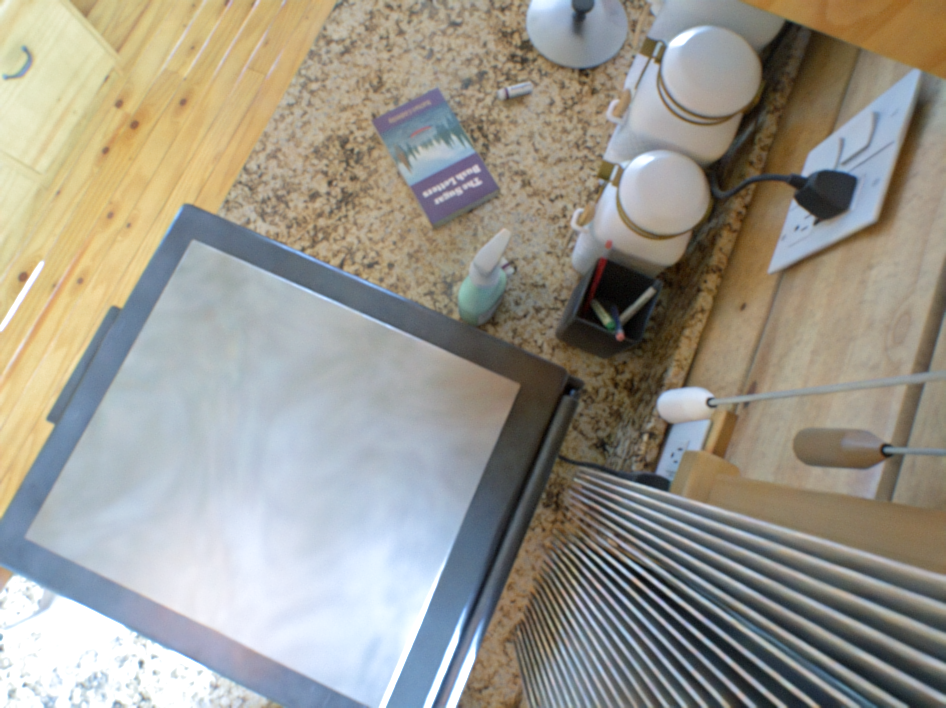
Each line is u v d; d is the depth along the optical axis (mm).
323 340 250
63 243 1591
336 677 225
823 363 329
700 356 523
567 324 551
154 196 1622
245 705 551
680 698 134
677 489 360
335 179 658
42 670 554
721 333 506
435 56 691
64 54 1406
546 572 313
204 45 1720
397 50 692
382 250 642
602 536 503
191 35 1724
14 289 1563
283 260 258
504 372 249
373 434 242
